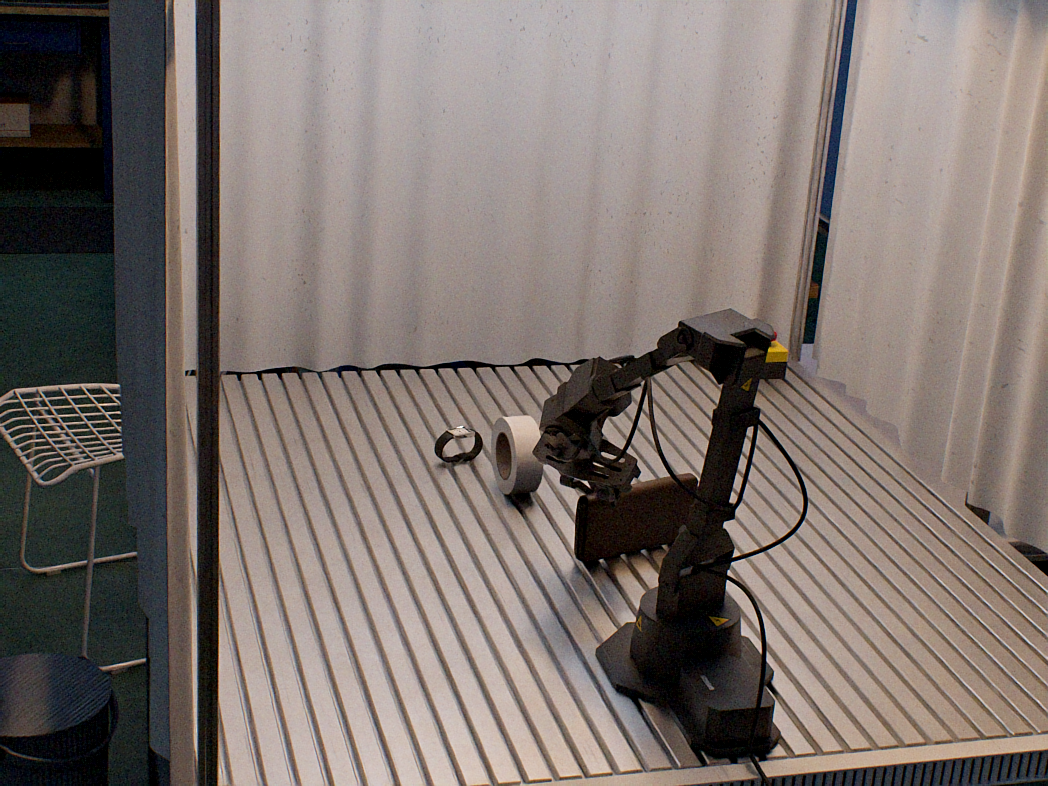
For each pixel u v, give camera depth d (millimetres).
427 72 2867
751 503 2582
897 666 2141
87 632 3448
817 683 2088
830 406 3019
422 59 2861
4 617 3691
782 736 1969
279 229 2899
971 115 2613
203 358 1581
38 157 7432
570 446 2189
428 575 2314
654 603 2079
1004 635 2238
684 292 3122
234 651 2089
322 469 2593
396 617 2190
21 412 4774
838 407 2995
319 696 1982
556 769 1874
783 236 3162
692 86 2991
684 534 2020
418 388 2944
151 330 1818
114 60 2673
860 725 2006
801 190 3131
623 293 3096
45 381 5008
